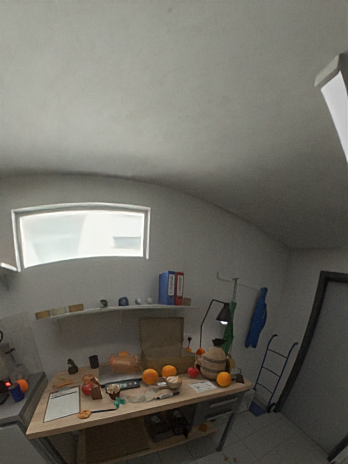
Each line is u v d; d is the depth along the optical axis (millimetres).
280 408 2128
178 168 392
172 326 1162
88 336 1098
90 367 1195
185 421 1557
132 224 747
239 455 1536
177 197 643
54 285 766
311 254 964
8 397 746
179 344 1248
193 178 468
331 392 1342
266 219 764
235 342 1743
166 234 832
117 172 395
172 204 676
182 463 1461
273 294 1525
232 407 1173
